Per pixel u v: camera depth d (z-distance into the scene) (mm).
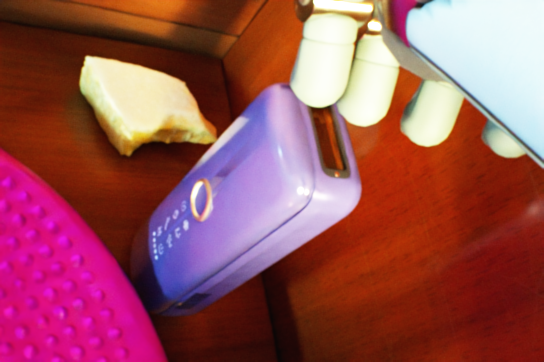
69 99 345
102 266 264
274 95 210
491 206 228
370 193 288
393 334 268
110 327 257
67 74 352
